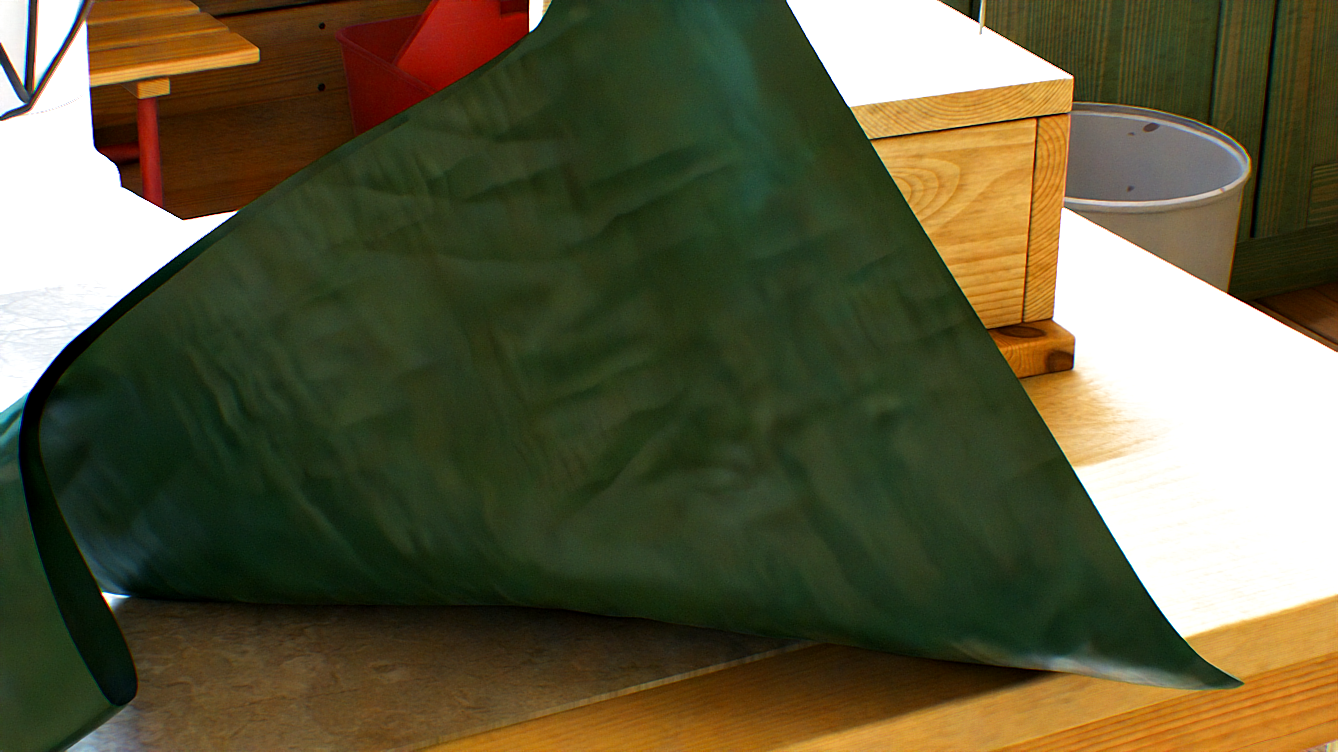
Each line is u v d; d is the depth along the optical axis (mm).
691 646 1265
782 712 1226
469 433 1207
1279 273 3382
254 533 1231
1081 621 1195
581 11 1213
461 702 1220
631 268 1209
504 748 1196
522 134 1213
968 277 1508
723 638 1272
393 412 1209
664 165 1207
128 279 1592
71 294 1573
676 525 1199
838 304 1191
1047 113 1492
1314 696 1418
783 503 1196
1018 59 1512
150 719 1202
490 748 1195
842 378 1191
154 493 1234
